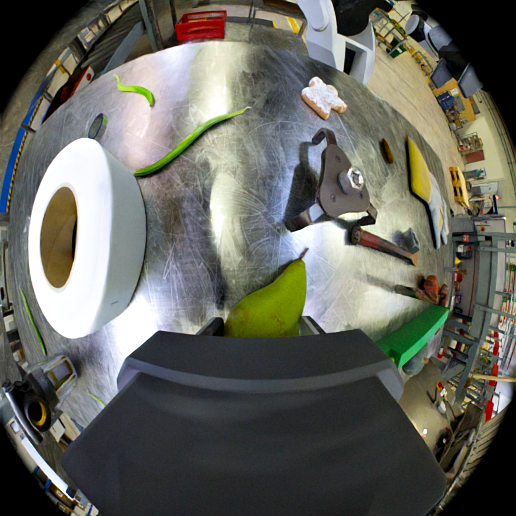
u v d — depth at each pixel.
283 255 0.150
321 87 0.128
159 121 0.119
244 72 0.126
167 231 0.132
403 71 1.142
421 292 0.133
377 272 0.172
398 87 1.095
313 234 0.153
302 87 0.138
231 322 0.106
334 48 0.130
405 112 1.126
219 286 0.143
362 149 0.157
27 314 0.087
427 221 0.195
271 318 0.098
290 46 0.696
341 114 0.148
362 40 0.109
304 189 0.148
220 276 0.143
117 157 0.114
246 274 0.146
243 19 0.690
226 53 0.117
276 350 0.051
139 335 0.134
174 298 0.138
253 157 0.138
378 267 0.172
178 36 0.498
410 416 0.541
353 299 0.168
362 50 0.123
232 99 0.128
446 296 0.200
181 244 0.135
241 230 0.142
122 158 0.116
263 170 0.141
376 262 0.171
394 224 0.173
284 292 0.115
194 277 0.139
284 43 0.686
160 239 0.132
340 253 0.160
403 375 0.220
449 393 0.452
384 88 1.037
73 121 0.085
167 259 0.134
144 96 0.110
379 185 0.164
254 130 0.136
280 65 0.130
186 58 0.110
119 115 0.107
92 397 0.125
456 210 1.615
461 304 1.051
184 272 0.138
